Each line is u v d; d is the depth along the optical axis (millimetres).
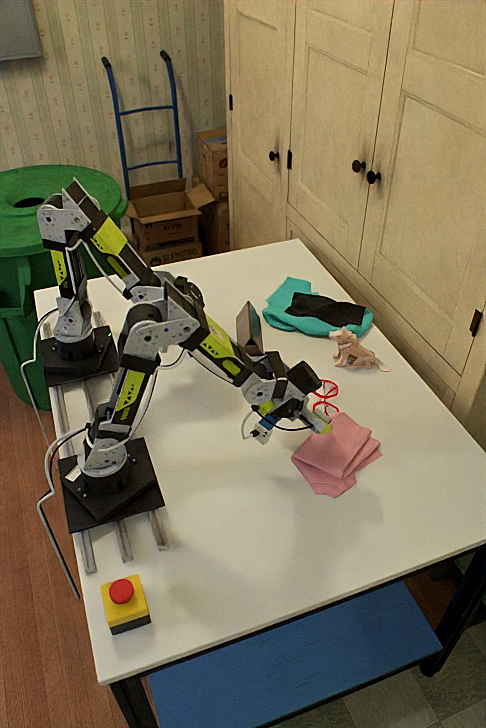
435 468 1208
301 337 1540
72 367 1396
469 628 1777
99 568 1044
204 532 1100
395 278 1556
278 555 1062
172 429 1298
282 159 2043
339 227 1779
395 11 1269
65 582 1907
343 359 1430
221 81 3032
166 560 1056
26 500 2155
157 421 1317
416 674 1677
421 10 1203
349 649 1511
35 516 2102
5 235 1943
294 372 1078
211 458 1235
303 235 2043
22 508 2128
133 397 979
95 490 1106
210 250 3287
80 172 2327
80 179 2275
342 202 1739
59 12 2563
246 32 2075
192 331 915
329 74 1619
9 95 2701
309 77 1730
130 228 3363
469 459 1225
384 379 1415
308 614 1036
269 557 1059
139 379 955
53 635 1773
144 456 1207
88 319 1415
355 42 1445
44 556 1979
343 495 1160
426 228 1387
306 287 1702
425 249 1412
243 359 1010
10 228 1980
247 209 2547
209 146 2879
